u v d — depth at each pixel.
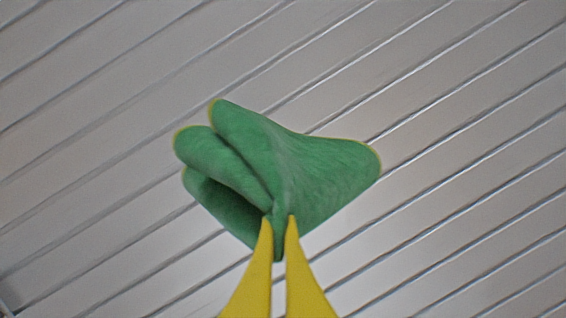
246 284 0.125
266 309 0.118
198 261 0.590
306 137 0.270
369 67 0.558
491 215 0.600
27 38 0.531
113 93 0.547
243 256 0.593
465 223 0.600
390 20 0.549
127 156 0.561
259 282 0.126
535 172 0.593
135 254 0.584
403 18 0.549
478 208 0.597
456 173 0.595
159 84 0.559
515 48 0.575
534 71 0.569
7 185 0.559
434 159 0.582
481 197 0.608
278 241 0.144
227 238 0.586
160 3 0.532
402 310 0.617
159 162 0.564
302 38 0.548
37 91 0.542
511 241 0.608
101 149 0.558
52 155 0.557
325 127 0.568
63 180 0.562
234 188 0.181
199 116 0.557
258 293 0.122
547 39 0.563
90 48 0.536
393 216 0.593
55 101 0.556
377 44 0.565
